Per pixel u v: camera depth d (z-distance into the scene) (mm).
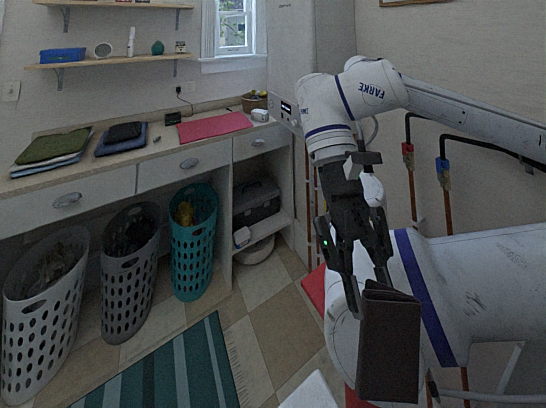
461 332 348
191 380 972
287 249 1541
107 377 987
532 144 469
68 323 1044
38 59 1333
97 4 1337
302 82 519
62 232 1264
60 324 1009
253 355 1047
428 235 849
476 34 752
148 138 1333
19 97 1277
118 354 1056
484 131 496
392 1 1010
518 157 623
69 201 987
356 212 374
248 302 1248
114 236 1413
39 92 1319
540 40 629
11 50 1282
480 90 737
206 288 1310
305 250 1445
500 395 317
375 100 441
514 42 673
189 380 972
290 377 980
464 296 363
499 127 487
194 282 1260
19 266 1098
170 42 1697
